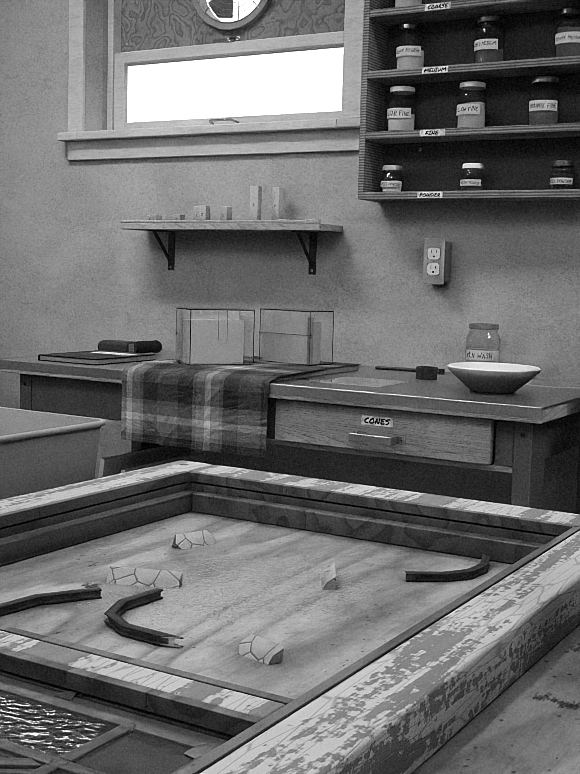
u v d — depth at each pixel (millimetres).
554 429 2300
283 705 490
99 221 3429
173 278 3301
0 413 1233
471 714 561
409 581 819
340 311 3022
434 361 2891
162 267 3319
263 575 824
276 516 985
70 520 905
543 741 543
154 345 3154
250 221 2995
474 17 2758
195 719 486
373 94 2840
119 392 2705
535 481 2214
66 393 2793
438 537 906
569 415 2384
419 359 2913
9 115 3587
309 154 3035
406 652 561
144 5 3453
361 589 795
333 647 670
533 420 2131
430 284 2881
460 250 2832
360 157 2830
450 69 2689
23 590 769
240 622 713
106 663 534
